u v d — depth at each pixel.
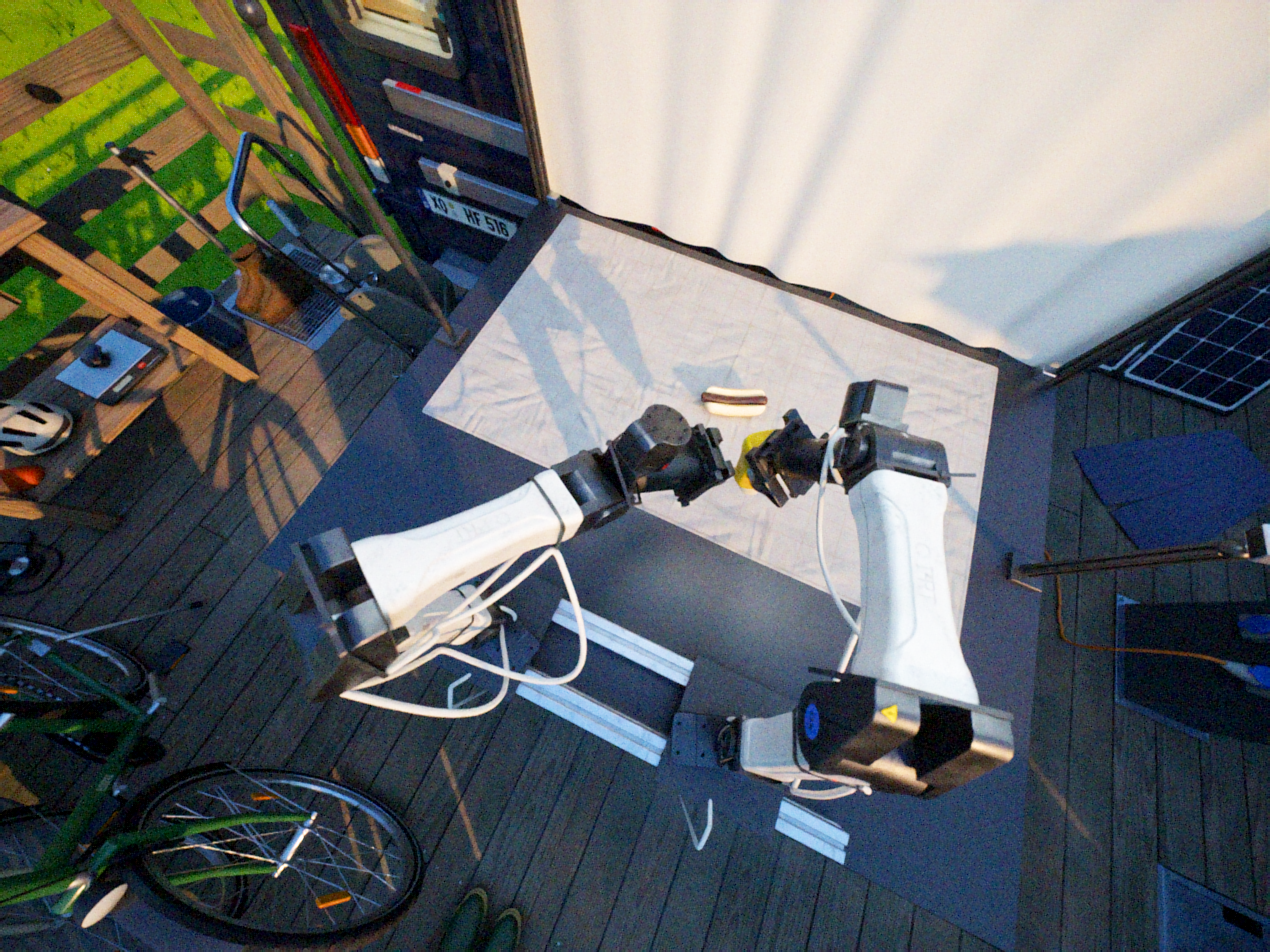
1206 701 1.311
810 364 0.951
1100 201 0.679
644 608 0.747
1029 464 0.878
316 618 0.308
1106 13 0.525
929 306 0.954
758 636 0.737
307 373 1.895
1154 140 0.600
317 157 1.692
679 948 1.233
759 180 0.867
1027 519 0.834
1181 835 1.376
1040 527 0.829
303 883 1.258
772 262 1.032
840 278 0.994
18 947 0.949
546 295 0.998
